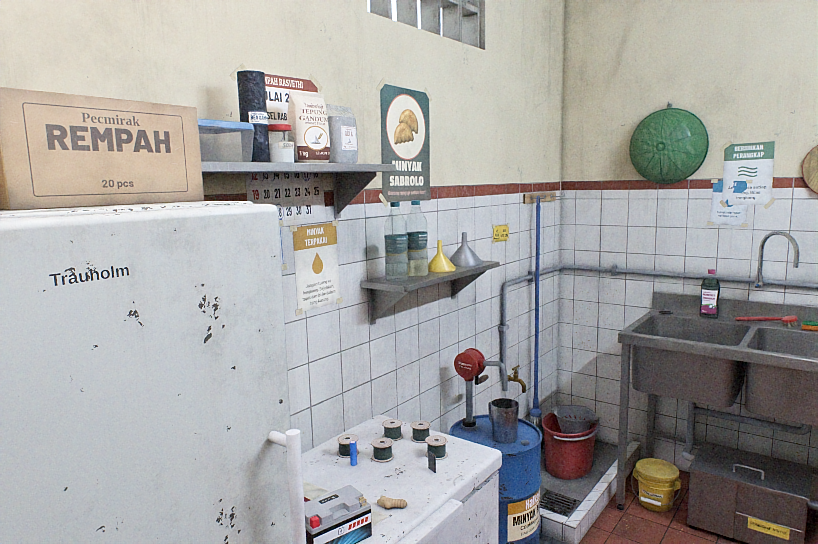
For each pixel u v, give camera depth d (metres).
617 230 3.194
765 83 2.681
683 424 3.122
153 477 0.750
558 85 3.218
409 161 2.185
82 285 0.662
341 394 1.983
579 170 3.279
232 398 0.840
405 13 2.214
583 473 3.020
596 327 3.346
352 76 1.906
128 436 0.719
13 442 0.618
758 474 2.524
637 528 2.653
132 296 0.709
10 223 0.602
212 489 0.825
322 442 1.927
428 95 2.248
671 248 3.034
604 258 3.261
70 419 0.662
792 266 2.716
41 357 0.633
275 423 0.909
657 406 3.194
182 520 0.790
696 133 2.809
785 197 2.695
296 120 1.571
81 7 1.232
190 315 0.775
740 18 2.706
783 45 2.620
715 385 2.485
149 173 0.911
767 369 2.351
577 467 2.990
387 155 2.079
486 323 2.767
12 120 0.752
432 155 2.304
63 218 0.645
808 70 2.576
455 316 2.537
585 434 2.967
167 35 1.389
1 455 0.610
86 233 0.661
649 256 3.109
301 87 1.734
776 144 2.688
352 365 2.017
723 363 2.450
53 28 1.193
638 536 2.594
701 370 2.509
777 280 2.741
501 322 2.890
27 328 0.620
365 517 1.257
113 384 0.699
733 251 2.859
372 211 2.039
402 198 2.168
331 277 1.899
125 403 0.713
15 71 1.145
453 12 2.444
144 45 1.346
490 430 2.413
